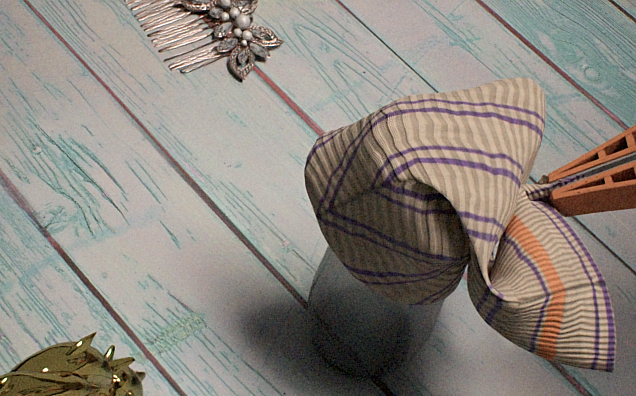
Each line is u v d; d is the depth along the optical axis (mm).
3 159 516
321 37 596
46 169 516
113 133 535
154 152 533
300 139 552
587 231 548
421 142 367
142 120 543
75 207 507
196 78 564
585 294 382
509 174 375
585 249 394
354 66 587
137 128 539
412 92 583
